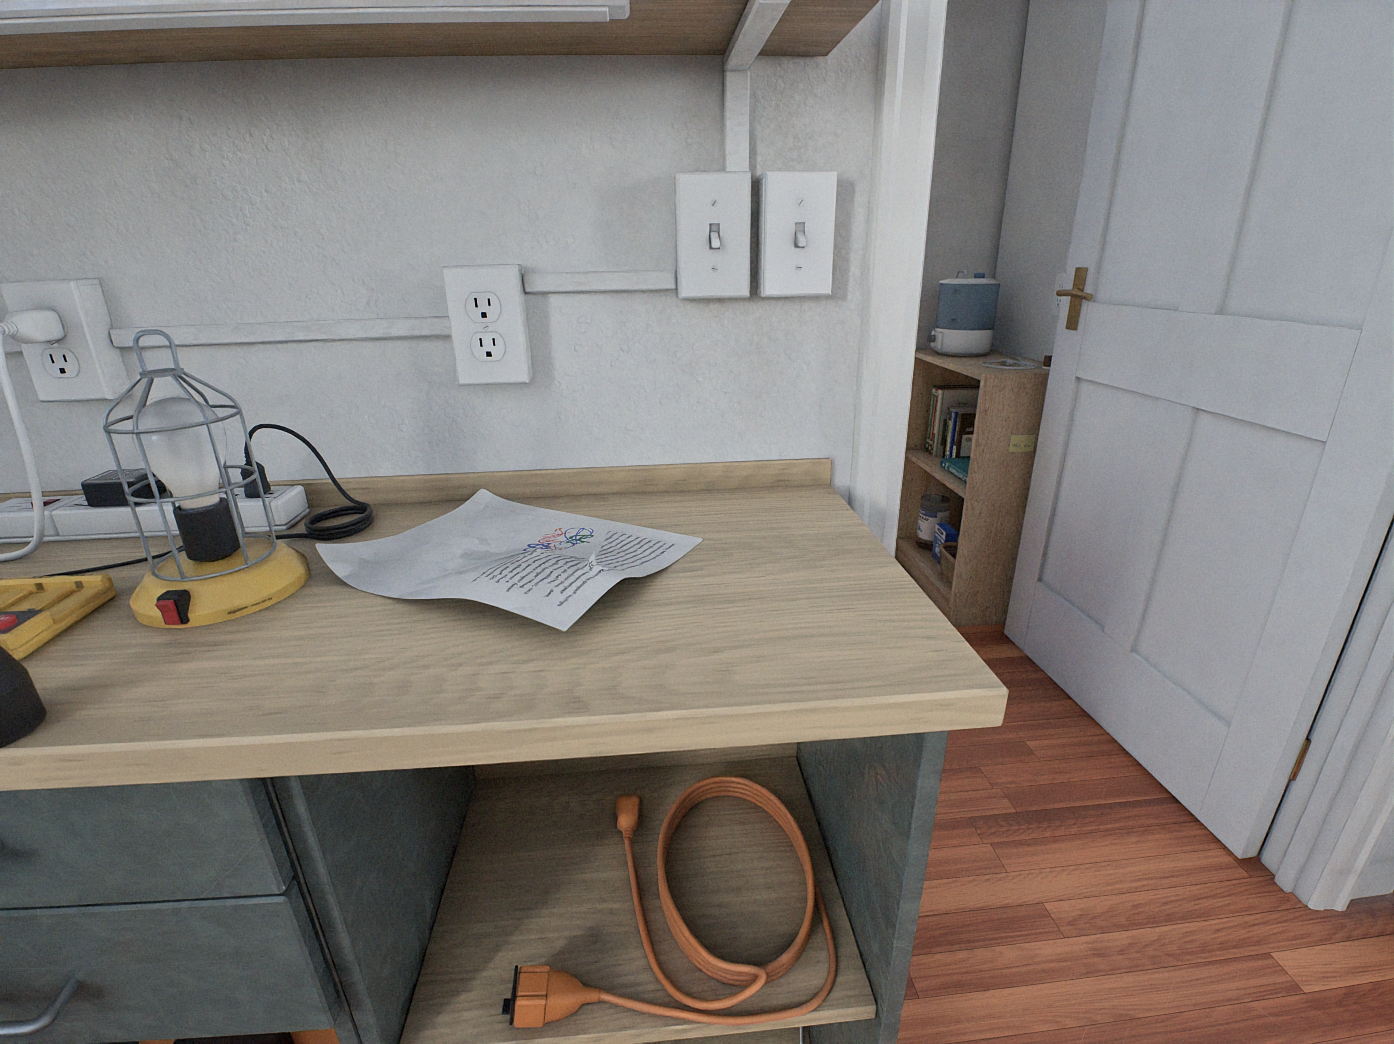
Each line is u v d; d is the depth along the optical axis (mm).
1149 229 1404
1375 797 1057
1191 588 1356
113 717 390
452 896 710
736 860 749
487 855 760
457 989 616
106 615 507
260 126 607
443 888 720
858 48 625
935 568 2294
